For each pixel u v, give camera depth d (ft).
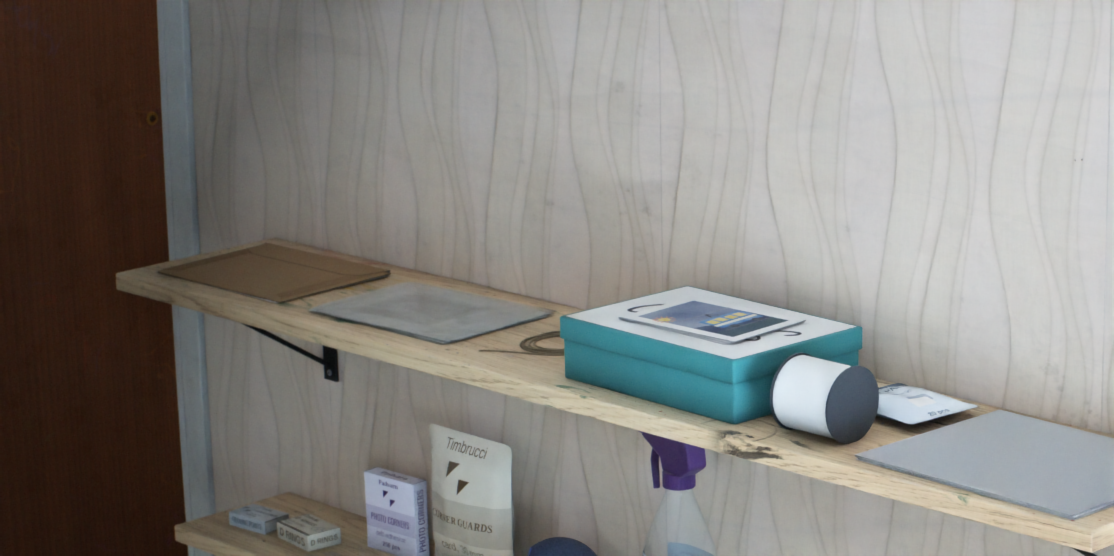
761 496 9.844
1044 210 8.769
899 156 9.099
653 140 9.801
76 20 16.846
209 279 10.574
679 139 9.719
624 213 9.974
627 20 9.755
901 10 8.957
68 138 16.983
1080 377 8.824
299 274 10.630
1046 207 8.761
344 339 9.883
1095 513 8.048
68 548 17.591
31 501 17.305
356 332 9.890
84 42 16.926
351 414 11.243
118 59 17.146
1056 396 8.903
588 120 9.989
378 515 10.884
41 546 17.428
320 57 10.887
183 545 18.296
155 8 17.277
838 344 9.104
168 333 17.872
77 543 17.638
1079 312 8.770
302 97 11.013
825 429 8.612
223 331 11.693
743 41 9.425
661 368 9.014
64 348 17.276
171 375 17.956
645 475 10.202
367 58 10.703
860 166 9.215
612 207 10.007
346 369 11.200
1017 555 9.152
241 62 11.223
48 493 17.393
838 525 9.637
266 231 11.350
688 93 9.643
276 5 10.998
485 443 10.398
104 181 17.256
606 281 10.110
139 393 17.788
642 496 10.237
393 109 10.667
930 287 9.138
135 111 17.326
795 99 9.333
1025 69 8.693
